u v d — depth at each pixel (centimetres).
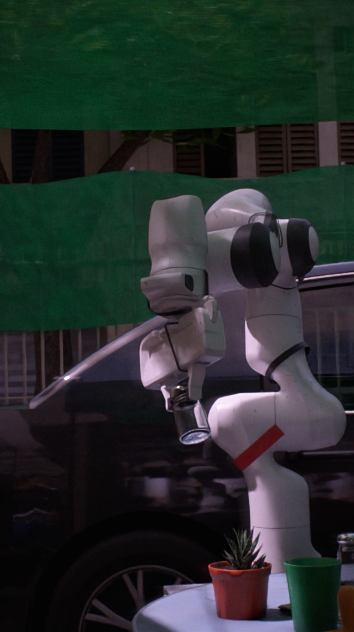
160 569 333.9
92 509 334.8
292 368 204.2
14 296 616.0
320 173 623.7
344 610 130.9
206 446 337.5
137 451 337.4
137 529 338.7
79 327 615.2
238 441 202.8
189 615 155.6
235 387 343.5
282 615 153.8
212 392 342.9
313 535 333.0
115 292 616.3
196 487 335.2
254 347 207.2
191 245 159.7
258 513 202.3
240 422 202.4
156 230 161.3
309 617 140.5
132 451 337.4
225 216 186.3
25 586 335.1
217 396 342.5
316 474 335.2
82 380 345.2
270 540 200.5
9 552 335.6
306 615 140.6
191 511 334.2
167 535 335.1
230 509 334.3
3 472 338.8
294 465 335.5
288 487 200.8
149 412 340.3
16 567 335.2
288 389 203.4
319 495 334.3
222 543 353.8
